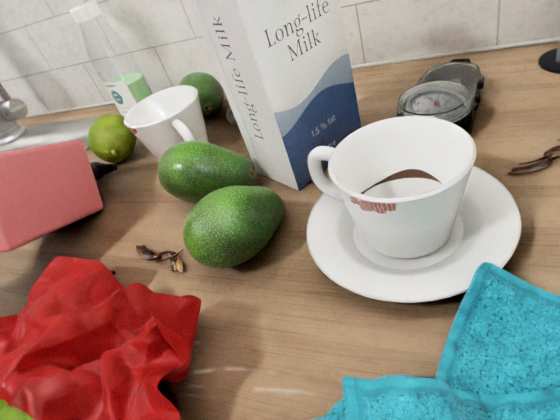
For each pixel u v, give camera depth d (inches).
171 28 21.72
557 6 15.71
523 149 12.28
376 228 9.42
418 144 10.66
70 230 16.42
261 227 11.06
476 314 8.42
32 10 23.62
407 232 9.16
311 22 11.67
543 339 7.89
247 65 11.37
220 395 9.18
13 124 26.89
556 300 8.33
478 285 8.50
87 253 14.86
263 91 11.61
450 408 6.44
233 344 10.11
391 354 8.74
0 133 26.52
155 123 15.59
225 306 11.10
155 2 20.92
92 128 18.52
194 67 23.04
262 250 12.31
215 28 11.39
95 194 16.44
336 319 9.79
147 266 13.32
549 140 12.24
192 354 10.23
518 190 11.13
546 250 9.50
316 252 10.78
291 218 13.02
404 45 18.65
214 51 12.21
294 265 11.48
